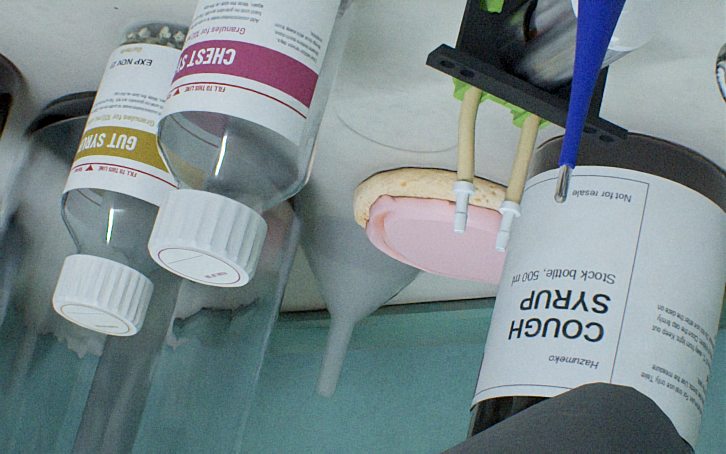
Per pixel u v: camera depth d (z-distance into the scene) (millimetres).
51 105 674
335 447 845
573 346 534
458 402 799
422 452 801
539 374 534
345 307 821
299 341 860
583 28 333
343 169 660
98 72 631
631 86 535
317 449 853
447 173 632
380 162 644
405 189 637
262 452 882
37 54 629
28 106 681
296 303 834
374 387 845
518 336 548
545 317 543
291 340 862
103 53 614
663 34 499
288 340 863
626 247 545
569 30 431
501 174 626
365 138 627
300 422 872
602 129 465
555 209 562
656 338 536
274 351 889
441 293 767
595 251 546
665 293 542
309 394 877
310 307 835
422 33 539
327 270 776
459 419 794
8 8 597
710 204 562
